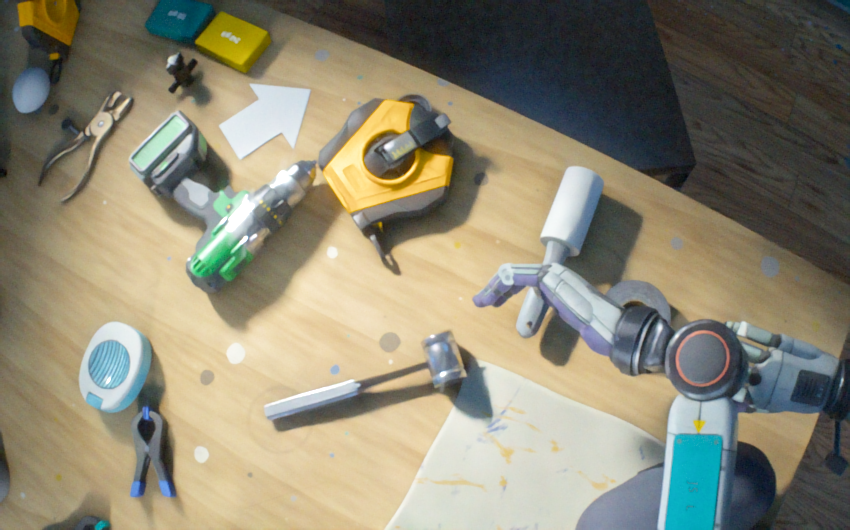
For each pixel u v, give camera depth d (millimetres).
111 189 963
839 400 605
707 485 525
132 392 836
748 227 1762
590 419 808
